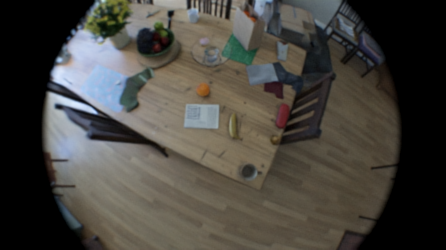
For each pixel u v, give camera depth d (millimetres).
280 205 1509
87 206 1418
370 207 1471
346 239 1380
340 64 1976
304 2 1836
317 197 1527
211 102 938
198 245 1394
